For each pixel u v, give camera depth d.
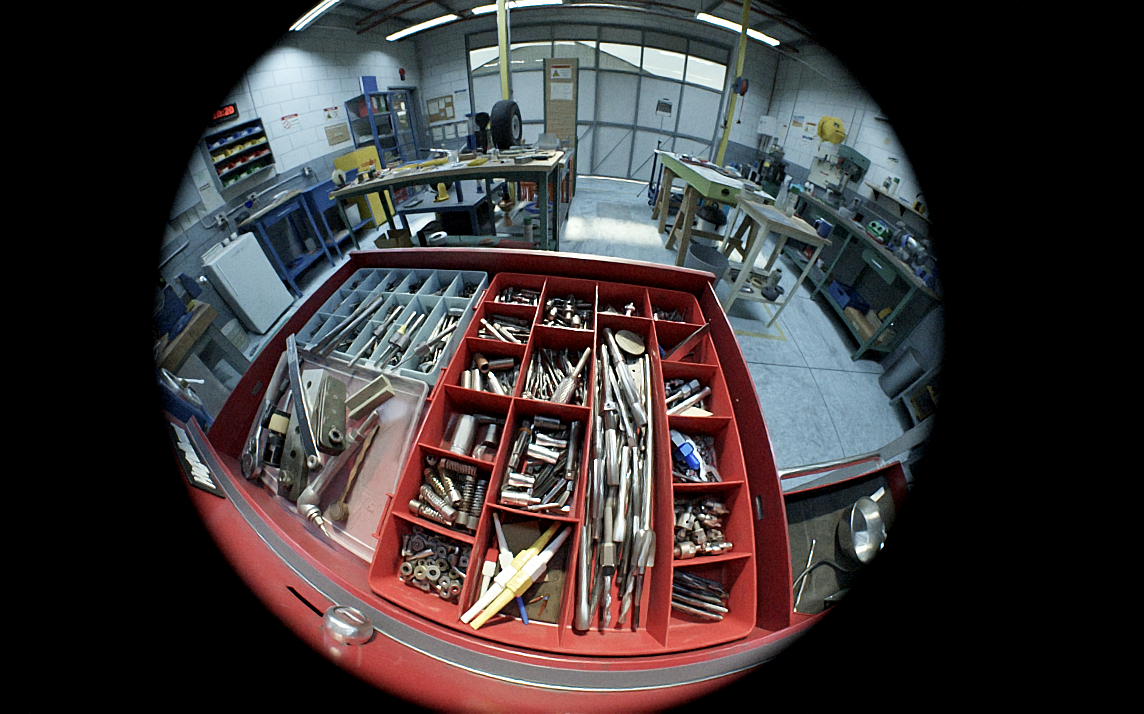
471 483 0.165
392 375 0.232
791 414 1.024
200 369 0.253
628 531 0.148
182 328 0.274
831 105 1.239
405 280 0.322
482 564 0.133
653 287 0.313
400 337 0.234
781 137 2.359
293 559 0.070
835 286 1.515
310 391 0.194
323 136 1.848
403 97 2.949
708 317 0.278
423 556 0.126
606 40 2.425
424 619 0.082
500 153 1.390
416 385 0.236
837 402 1.015
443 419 0.207
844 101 1.028
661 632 0.079
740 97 2.490
